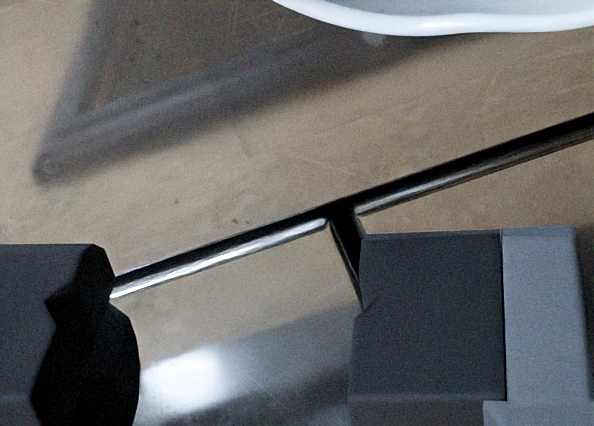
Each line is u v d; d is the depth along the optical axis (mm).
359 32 259
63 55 260
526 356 69
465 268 76
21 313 80
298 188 280
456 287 75
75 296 83
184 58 261
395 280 77
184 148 273
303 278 291
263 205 282
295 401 313
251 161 276
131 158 274
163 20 256
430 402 69
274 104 268
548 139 275
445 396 68
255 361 305
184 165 276
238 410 314
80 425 84
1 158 274
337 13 156
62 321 83
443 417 69
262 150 274
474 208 282
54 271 83
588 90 268
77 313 83
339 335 301
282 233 286
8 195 279
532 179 278
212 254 289
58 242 287
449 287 75
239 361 305
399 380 70
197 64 262
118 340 91
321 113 269
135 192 279
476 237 78
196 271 290
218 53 261
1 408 75
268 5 255
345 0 161
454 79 265
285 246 286
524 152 275
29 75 263
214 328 299
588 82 266
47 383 77
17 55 260
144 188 279
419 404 69
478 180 277
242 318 298
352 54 262
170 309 296
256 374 308
